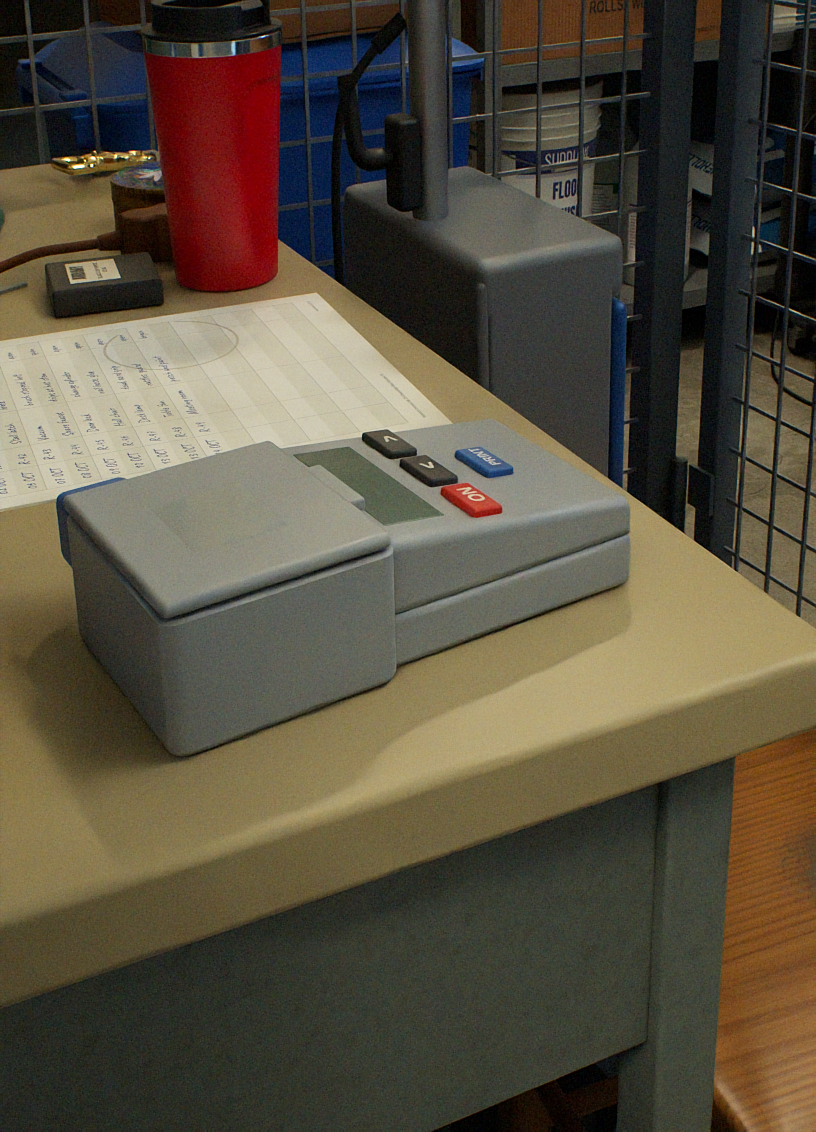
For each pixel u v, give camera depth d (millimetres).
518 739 500
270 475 554
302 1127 542
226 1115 525
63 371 810
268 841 462
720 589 584
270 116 905
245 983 511
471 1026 562
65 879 444
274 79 902
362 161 1143
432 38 1127
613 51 2941
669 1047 602
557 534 560
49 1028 482
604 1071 1404
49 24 2856
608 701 518
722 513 1671
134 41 1486
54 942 440
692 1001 599
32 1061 483
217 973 504
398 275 1204
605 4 2901
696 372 3145
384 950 533
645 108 1562
